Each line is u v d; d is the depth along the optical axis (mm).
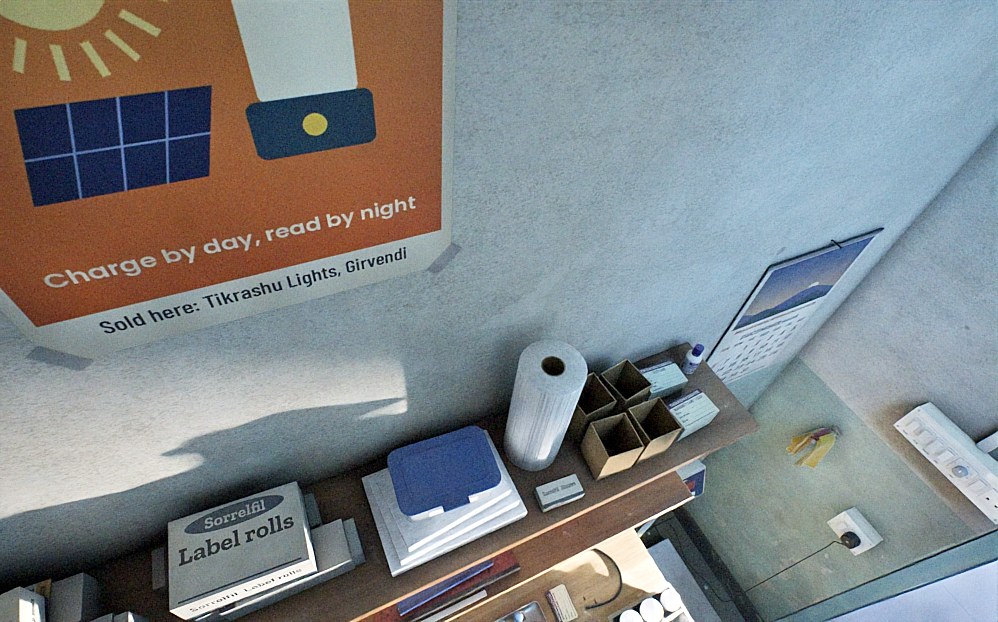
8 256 402
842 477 1553
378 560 801
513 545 837
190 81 369
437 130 483
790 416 1666
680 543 2369
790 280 1108
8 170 361
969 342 1155
